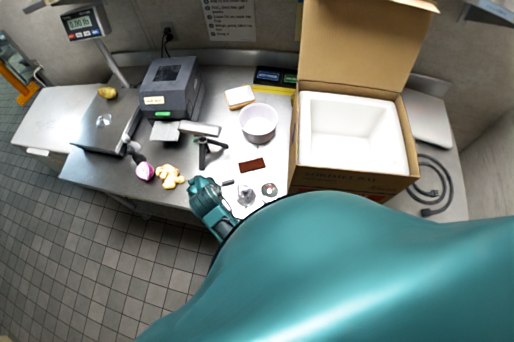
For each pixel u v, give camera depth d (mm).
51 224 1910
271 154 884
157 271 1619
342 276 59
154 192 888
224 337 55
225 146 906
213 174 884
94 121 999
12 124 2715
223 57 1083
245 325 57
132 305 1528
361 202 95
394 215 86
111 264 1682
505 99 708
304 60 633
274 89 1018
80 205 1948
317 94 704
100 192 1973
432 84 842
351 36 534
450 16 559
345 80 651
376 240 68
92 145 938
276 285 68
